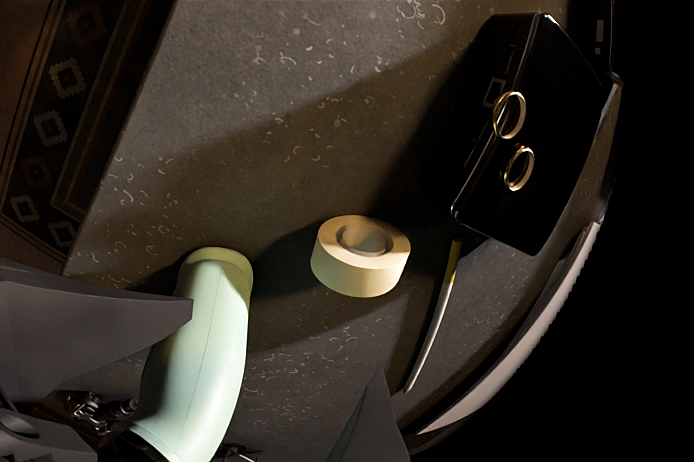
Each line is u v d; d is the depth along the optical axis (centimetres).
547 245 10.8
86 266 23.3
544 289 9.6
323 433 17.6
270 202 18.9
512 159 9.6
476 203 10.6
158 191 21.0
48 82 112.4
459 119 14.0
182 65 20.0
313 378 18.2
